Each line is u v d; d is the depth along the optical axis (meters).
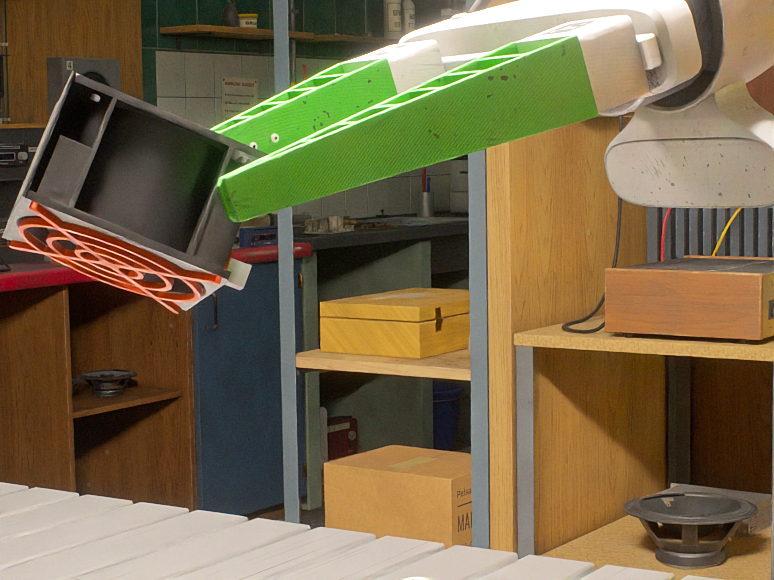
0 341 4.353
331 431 5.678
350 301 2.782
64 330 4.214
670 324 2.362
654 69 0.500
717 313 2.320
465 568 1.152
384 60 0.562
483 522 2.553
